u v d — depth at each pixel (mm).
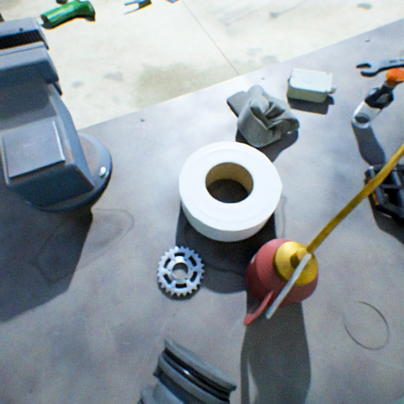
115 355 324
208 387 240
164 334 334
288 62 584
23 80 356
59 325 341
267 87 548
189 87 1859
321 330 335
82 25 2208
